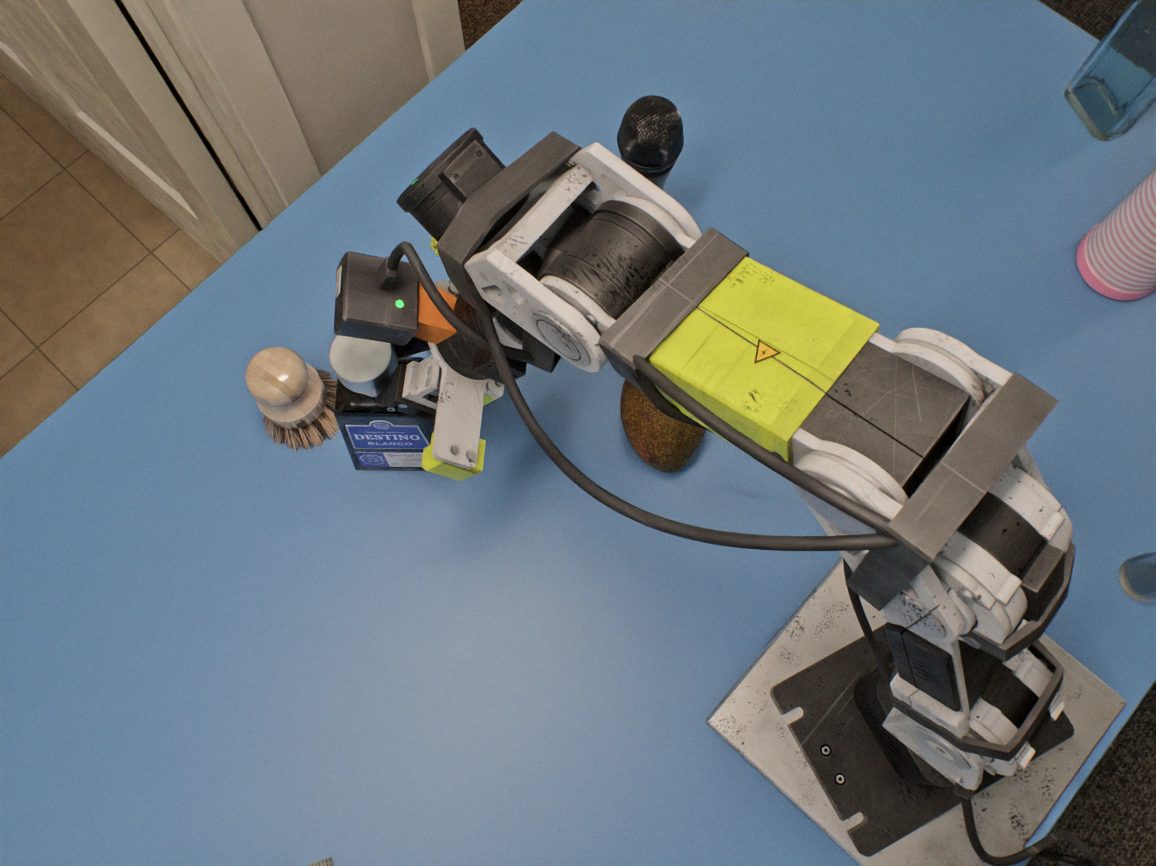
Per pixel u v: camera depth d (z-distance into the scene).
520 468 0.770
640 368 0.406
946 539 0.344
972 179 0.852
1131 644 0.726
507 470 0.770
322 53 1.053
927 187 0.850
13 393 1.625
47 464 0.772
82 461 0.773
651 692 0.716
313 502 0.762
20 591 0.741
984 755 0.540
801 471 0.367
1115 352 0.800
